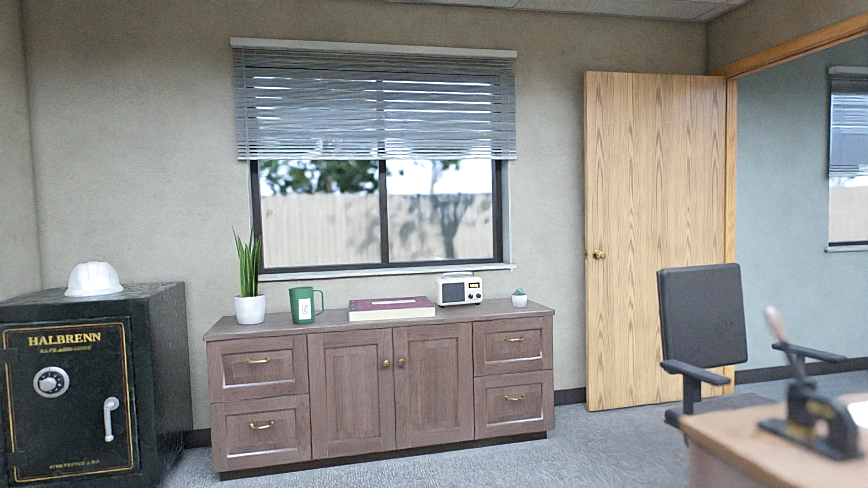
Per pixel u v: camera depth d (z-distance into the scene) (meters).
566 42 3.146
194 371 2.780
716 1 3.027
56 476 2.096
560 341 3.254
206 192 2.741
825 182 3.641
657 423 2.963
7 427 2.048
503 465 2.517
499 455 2.622
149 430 2.163
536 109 3.128
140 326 2.132
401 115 2.912
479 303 2.902
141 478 2.168
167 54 2.661
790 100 3.535
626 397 3.188
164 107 2.673
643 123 3.104
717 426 1.132
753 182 3.506
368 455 2.584
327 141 2.825
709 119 3.205
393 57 2.919
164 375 2.309
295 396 2.429
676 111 3.150
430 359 2.566
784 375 3.655
